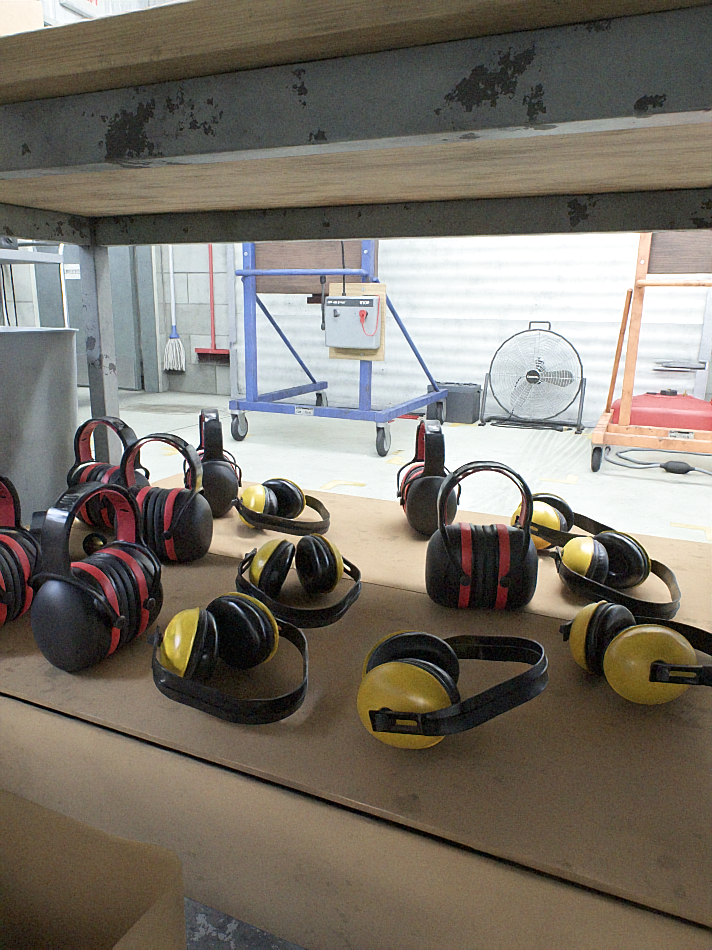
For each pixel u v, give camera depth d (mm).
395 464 2689
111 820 662
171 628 674
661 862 480
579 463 2755
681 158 697
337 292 2696
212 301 4421
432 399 3339
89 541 1032
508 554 832
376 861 539
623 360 3485
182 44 427
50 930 342
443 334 3828
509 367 3723
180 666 650
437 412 3528
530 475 2545
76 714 648
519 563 822
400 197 974
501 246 3612
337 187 899
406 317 3906
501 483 2422
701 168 744
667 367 3406
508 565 831
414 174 803
